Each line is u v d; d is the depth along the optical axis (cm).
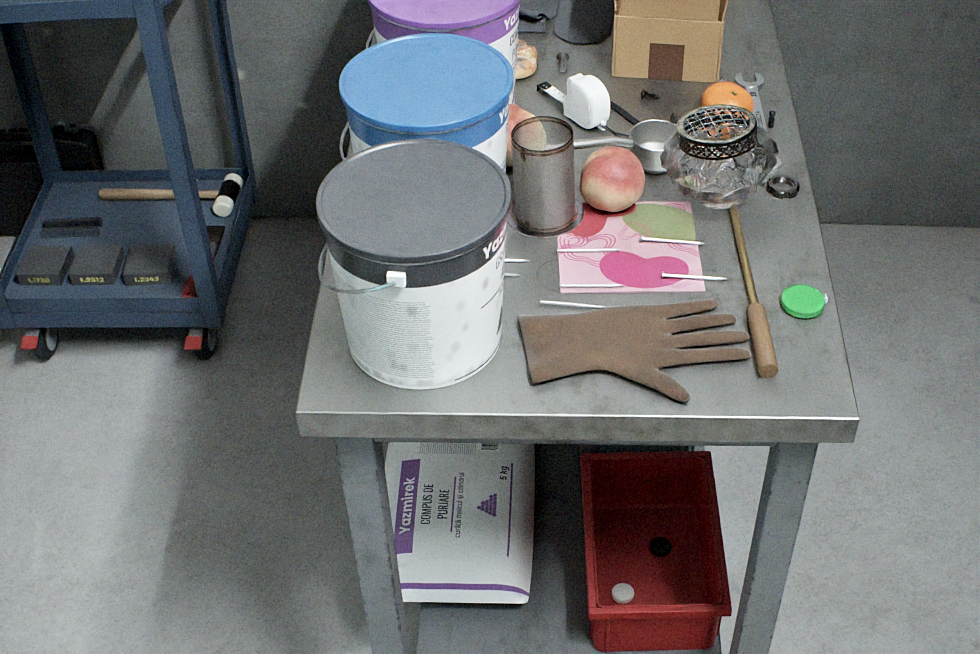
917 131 279.9
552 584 204.2
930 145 282.5
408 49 154.4
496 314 143.3
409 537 199.2
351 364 146.8
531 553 202.9
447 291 133.8
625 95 183.2
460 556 197.4
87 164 277.3
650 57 183.5
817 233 163.5
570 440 149.4
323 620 225.0
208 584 229.4
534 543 209.5
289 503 242.1
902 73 269.1
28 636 220.8
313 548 235.3
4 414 255.9
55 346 266.6
